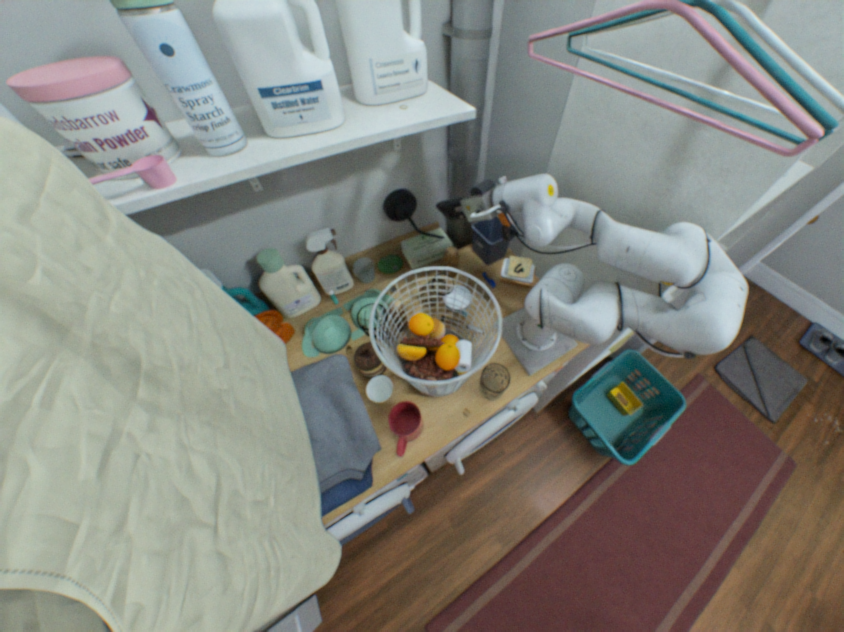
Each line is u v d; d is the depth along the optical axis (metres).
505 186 0.663
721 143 0.466
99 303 0.219
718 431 1.539
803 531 1.261
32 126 0.455
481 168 1.111
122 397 0.205
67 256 0.208
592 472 1.425
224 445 0.293
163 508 0.196
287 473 0.395
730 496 1.349
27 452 0.139
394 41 0.525
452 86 0.769
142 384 0.228
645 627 1.075
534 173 0.894
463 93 0.761
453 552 1.227
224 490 0.262
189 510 0.217
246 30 0.377
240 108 0.587
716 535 1.254
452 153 0.915
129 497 0.177
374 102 0.586
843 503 1.326
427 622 1.088
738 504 1.327
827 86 0.299
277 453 0.391
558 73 0.680
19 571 0.119
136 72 0.480
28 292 0.169
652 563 1.198
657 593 1.138
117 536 0.161
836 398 1.654
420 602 1.124
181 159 0.456
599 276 0.827
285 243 0.881
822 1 0.323
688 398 1.652
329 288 0.993
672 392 1.449
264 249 0.855
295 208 0.822
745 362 1.779
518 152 0.918
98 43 0.436
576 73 0.412
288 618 0.918
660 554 1.217
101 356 0.202
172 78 0.368
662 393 1.500
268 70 0.418
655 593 1.138
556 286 0.657
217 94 0.413
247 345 0.465
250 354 0.460
